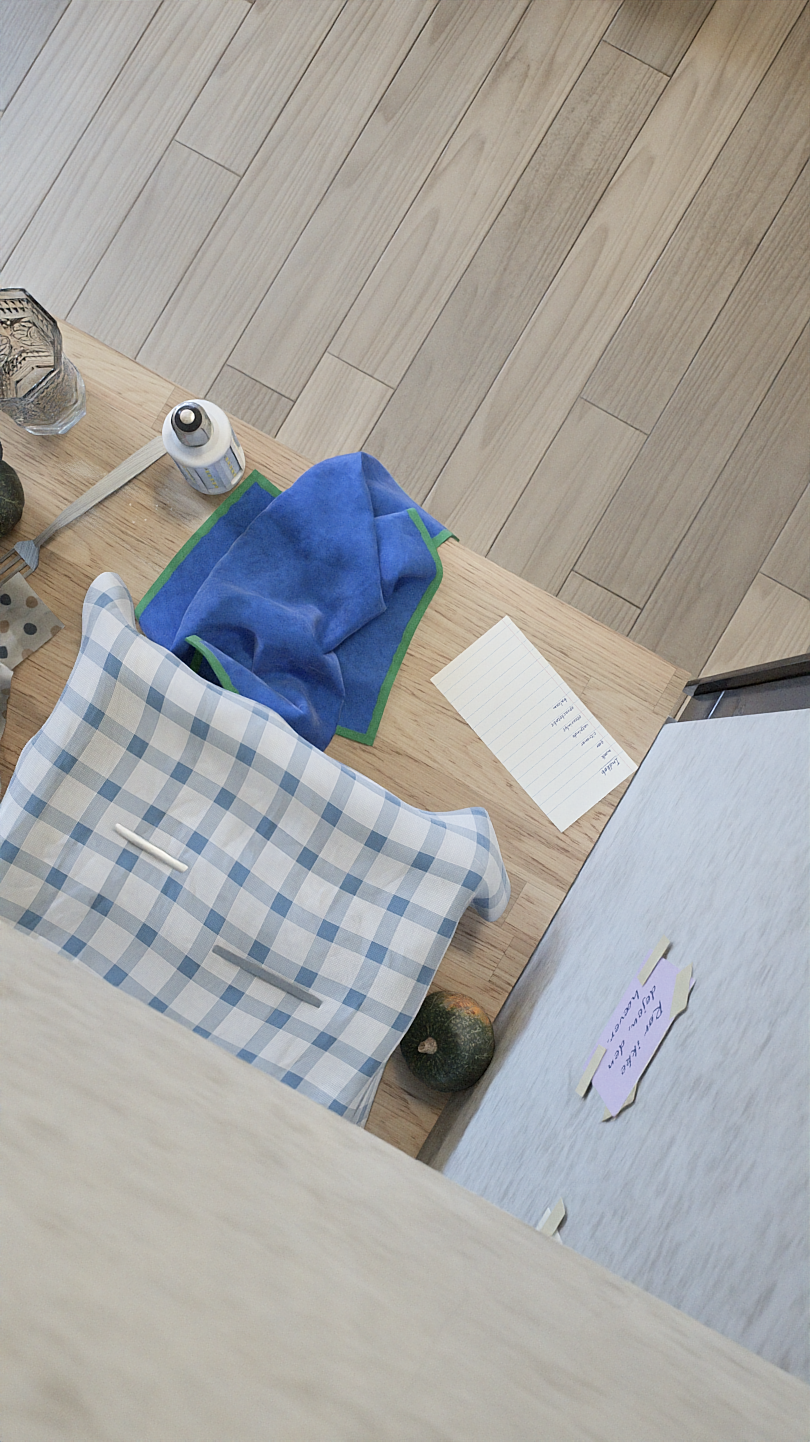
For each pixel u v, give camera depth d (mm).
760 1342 290
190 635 747
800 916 406
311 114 1707
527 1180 528
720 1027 419
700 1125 390
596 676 776
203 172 1704
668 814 643
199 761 678
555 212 1703
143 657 673
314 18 1712
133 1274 127
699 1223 353
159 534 779
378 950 668
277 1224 159
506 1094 643
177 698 669
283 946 670
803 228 1703
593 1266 215
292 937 669
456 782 774
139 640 680
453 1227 195
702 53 1712
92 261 1699
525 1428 142
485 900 685
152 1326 119
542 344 1696
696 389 1694
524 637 776
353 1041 665
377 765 774
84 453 781
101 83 1708
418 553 762
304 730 738
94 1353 110
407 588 775
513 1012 734
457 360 1694
